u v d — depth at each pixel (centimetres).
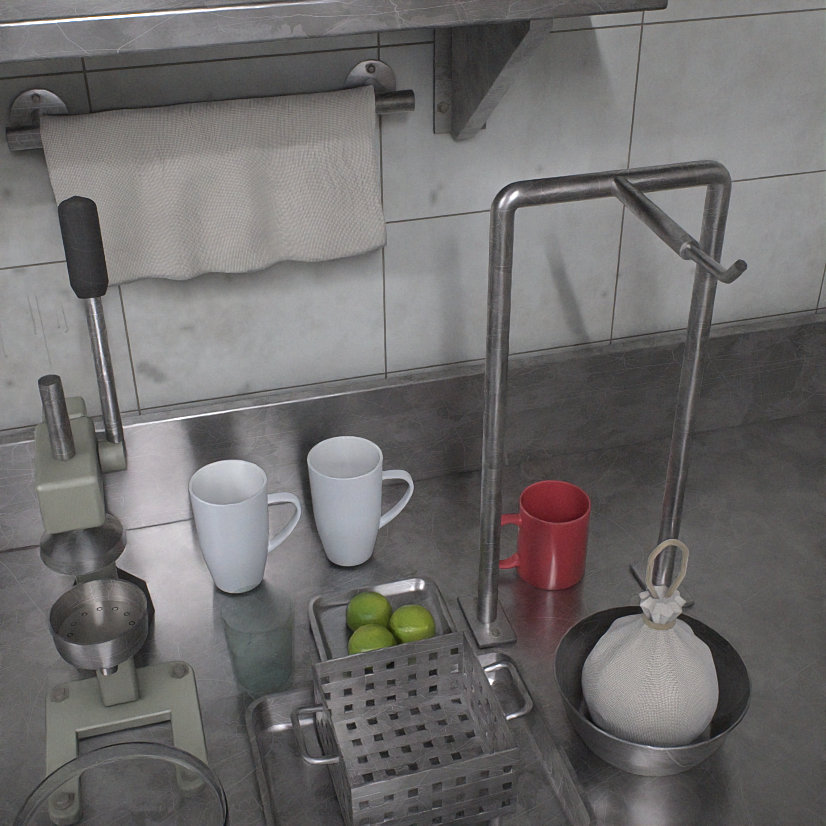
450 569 135.6
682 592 131.1
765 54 134.4
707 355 152.1
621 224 141.4
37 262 124.1
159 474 139.0
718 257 109.5
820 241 150.9
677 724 107.3
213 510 123.7
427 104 126.5
